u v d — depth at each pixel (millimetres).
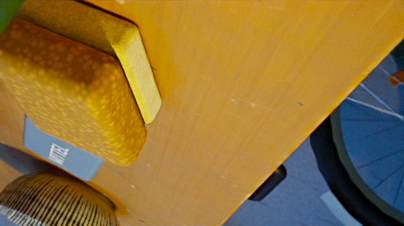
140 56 248
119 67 234
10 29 238
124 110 249
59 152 369
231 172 338
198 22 218
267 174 318
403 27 172
